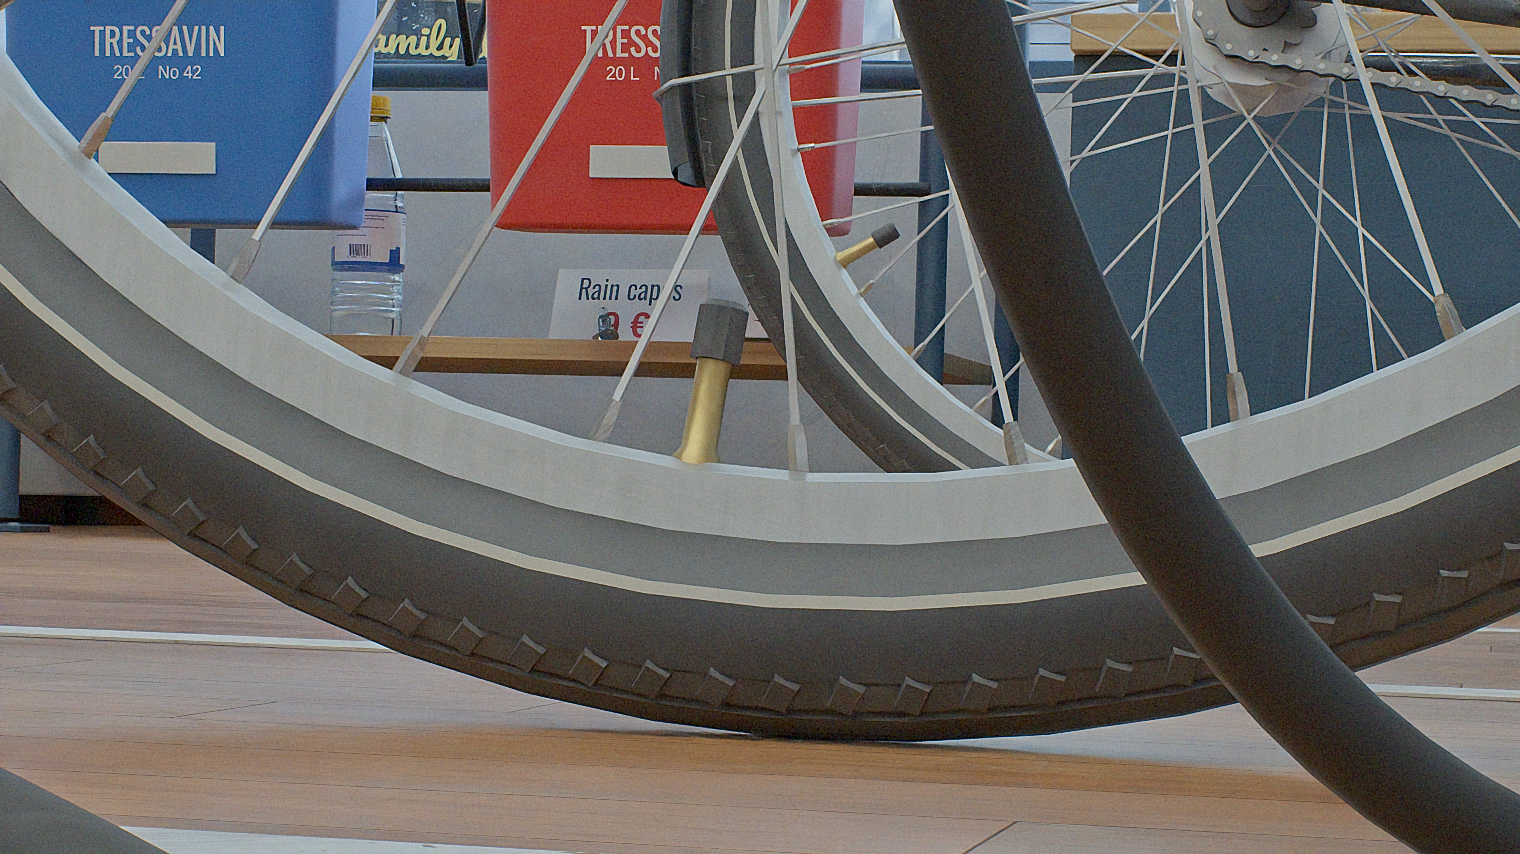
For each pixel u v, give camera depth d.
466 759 0.617
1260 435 0.672
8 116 0.745
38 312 0.724
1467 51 2.478
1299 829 0.531
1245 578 0.325
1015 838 0.503
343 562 0.702
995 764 0.644
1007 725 0.678
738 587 0.681
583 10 2.566
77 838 0.192
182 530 0.717
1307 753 0.330
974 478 0.684
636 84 2.560
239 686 0.813
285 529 0.705
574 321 3.040
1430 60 1.855
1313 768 0.331
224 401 0.715
